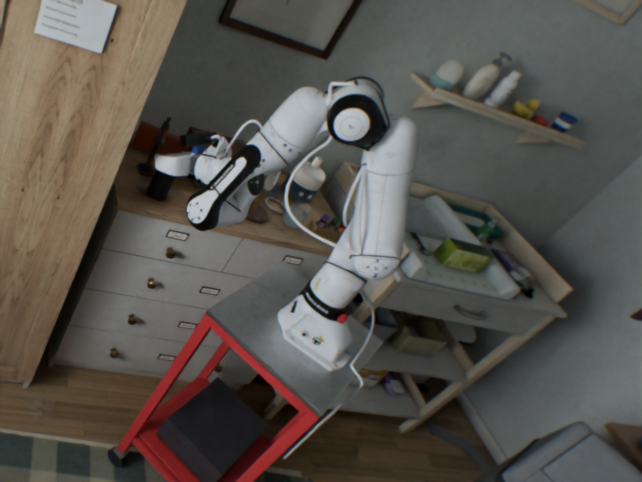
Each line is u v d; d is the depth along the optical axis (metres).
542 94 2.125
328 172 2.272
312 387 1.397
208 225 1.386
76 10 1.155
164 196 1.727
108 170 1.437
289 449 2.332
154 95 1.955
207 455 1.764
